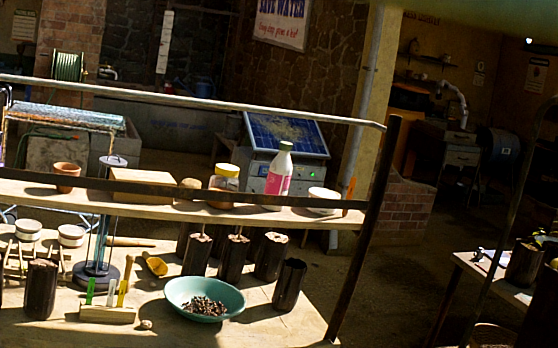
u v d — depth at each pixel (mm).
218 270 1894
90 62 5190
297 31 5269
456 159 5399
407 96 6164
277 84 5733
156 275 1842
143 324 1515
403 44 7864
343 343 2794
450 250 4263
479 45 7963
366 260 4037
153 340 1466
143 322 1520
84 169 4890
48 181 1354
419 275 3744
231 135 6027
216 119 6793
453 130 5991
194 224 1996
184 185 1489
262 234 2030
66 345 1409
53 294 1502
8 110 3569
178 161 6438
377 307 3234
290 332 1545
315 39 4905
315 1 4968
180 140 6813
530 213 5562
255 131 4160
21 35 7514
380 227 4289
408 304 3268
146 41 7644
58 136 4856
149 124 6754
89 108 5266
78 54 5170
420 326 2952
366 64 3903
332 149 4326
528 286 1929
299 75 5180
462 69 8016
